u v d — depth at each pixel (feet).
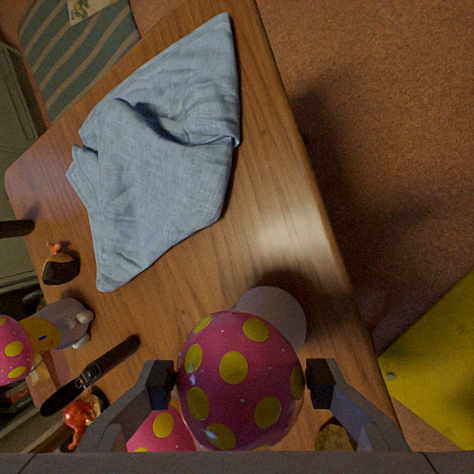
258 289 0.646
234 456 0.257
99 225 0.953
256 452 0.261
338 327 0.632
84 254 1.047
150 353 0.964
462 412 1.941
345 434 0.633
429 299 1.945
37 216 1.157
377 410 0.321
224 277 0.758
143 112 0.785
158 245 0.763
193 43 0.659
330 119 2.043
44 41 3.368
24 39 3.524
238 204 0.699
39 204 1.133
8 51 3.522
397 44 1.785
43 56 3.417
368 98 1.908
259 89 0.622
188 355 0.408
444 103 1.726
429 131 1.783
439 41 1.689
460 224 1.791
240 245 0.717
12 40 3.701
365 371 0.620
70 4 3.015
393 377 2.085
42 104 3.645
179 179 0.677
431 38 1.704
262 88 0.619
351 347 0.625
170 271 0.850
